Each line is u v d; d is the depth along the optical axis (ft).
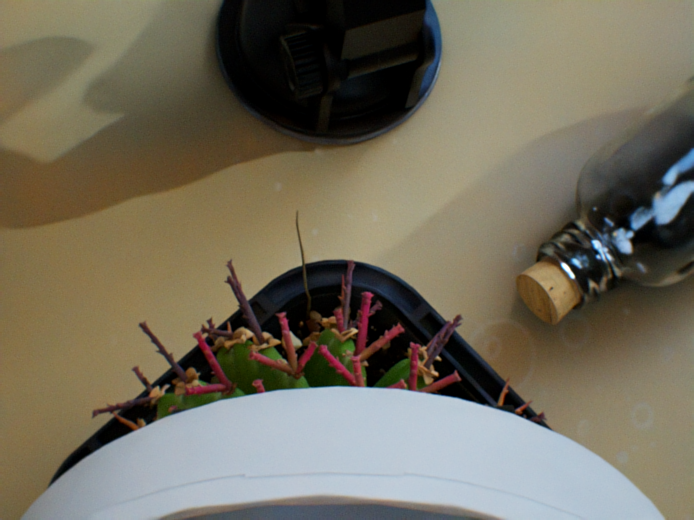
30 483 1.074
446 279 1.179
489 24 1.283
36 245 1.153
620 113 1.261
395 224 1.194
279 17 1.200
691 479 1.131
